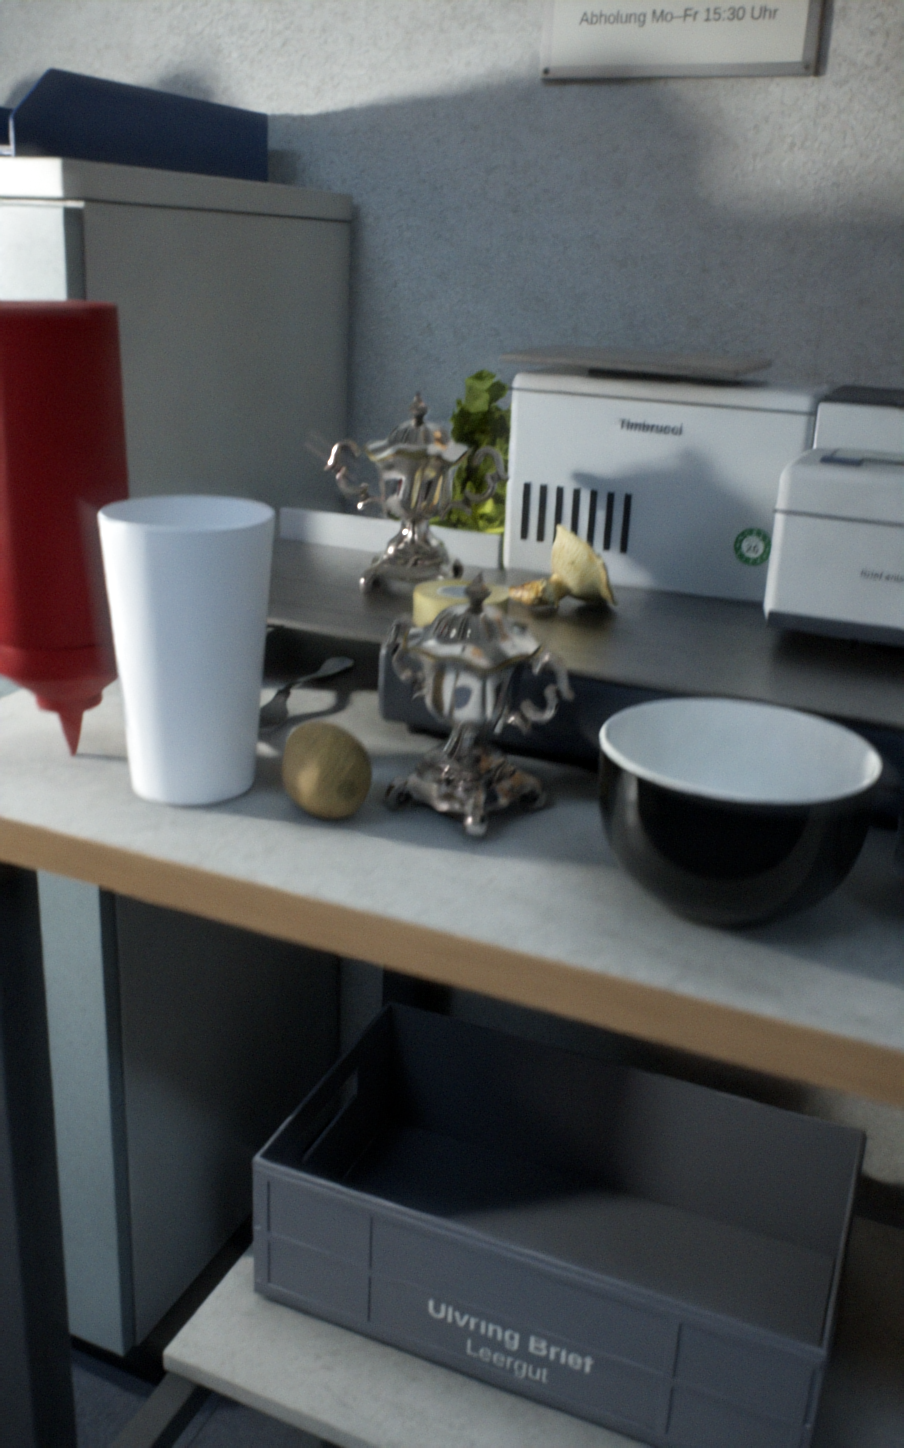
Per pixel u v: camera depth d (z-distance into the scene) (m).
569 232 1.130
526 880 0.590
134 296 0.928
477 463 0.811
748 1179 1.195
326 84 1.183
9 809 0.640
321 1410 1.017
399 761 0.721
